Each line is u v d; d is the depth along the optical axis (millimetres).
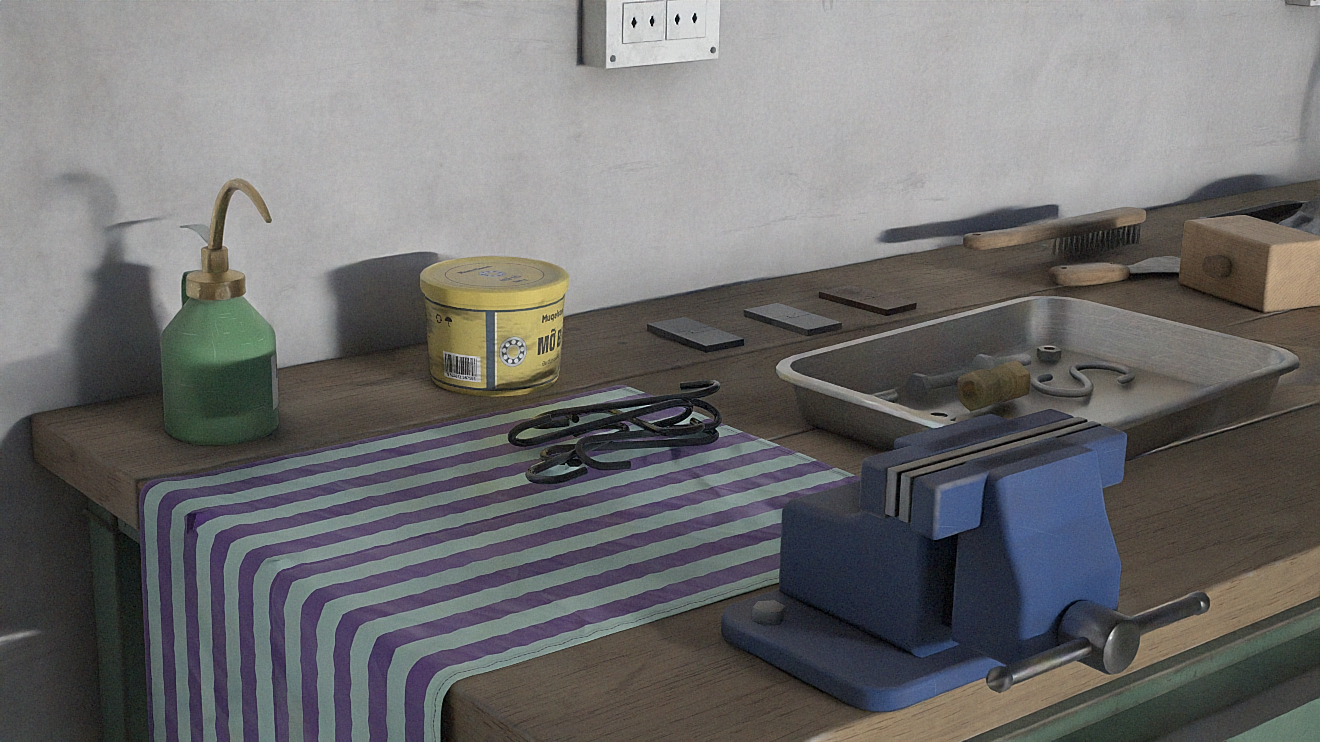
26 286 1383
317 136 1500
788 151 1814
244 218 1478
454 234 1601
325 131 1504
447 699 1005
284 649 1129
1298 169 2347
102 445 1340
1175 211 2169
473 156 1595
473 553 1166
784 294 1778
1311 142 2350
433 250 1592
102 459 1315
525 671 1016
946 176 1958
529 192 1639
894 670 994
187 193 1443
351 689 1071
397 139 1546
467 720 992
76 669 1479
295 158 1493
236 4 1432
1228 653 1225
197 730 1247
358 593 1105
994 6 1943
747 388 1500
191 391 1333
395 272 1574
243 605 1162
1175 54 2144
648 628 1071
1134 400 1487
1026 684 1051
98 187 1399
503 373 1459
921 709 999
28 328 1391
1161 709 1168
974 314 1571
